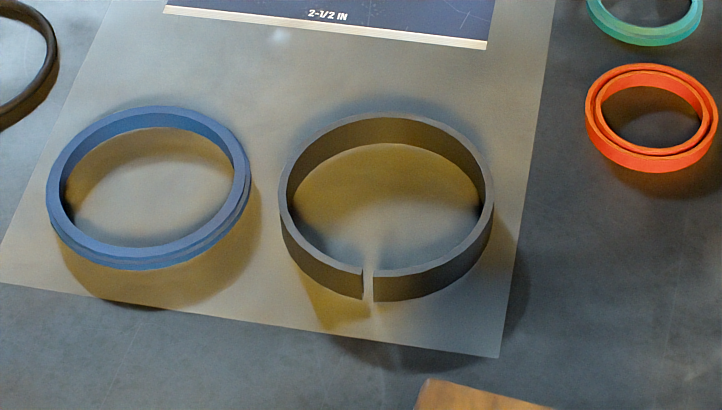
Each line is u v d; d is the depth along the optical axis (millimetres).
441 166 425
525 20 466
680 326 385
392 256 404
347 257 404
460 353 381
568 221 410
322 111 441
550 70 450
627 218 410
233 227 412
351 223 412
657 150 419
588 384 374
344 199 418
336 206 416
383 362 380
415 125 421
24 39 467
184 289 398
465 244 389
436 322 388
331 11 469
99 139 432
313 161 421
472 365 379
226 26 468
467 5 469
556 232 408
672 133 431
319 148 420
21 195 423
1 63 460
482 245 398
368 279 399
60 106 446
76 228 403
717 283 394
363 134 426
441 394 292
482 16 465
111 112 444
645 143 429
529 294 394
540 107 440
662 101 440
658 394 371
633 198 415
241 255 405
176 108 433
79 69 457
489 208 397
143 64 458
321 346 384
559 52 456
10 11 477
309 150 416
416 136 425
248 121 439
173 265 404
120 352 385
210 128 427
